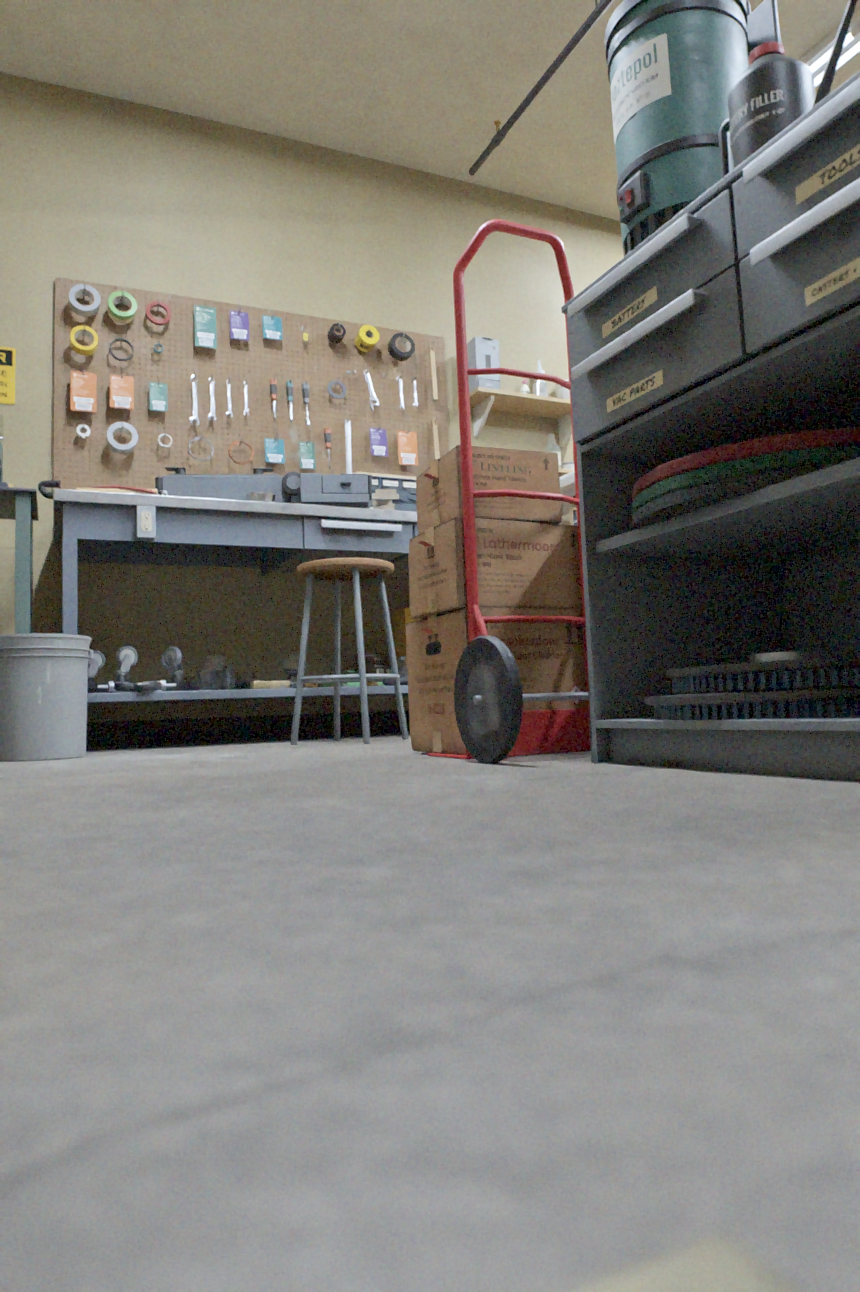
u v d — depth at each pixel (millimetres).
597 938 416
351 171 4144
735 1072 260
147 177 3718
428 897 520
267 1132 234
